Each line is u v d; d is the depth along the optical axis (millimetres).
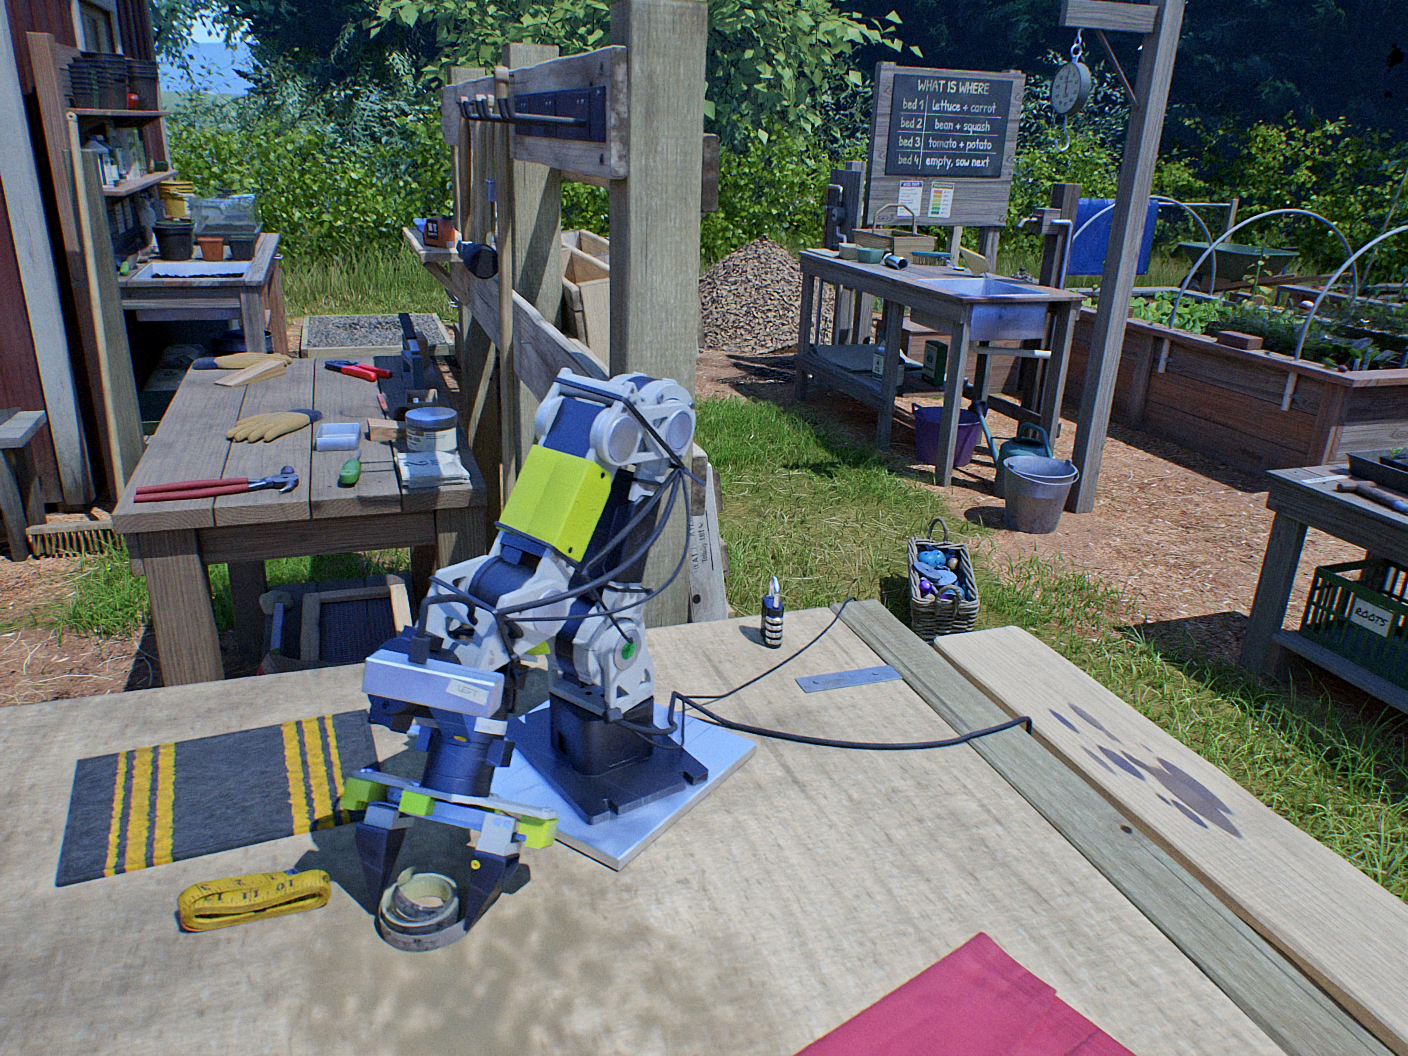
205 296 3992
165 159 6714
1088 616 3468
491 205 1861
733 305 7676
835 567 3721
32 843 856
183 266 4402
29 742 991
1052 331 4885
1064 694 1219
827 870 860
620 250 1217
